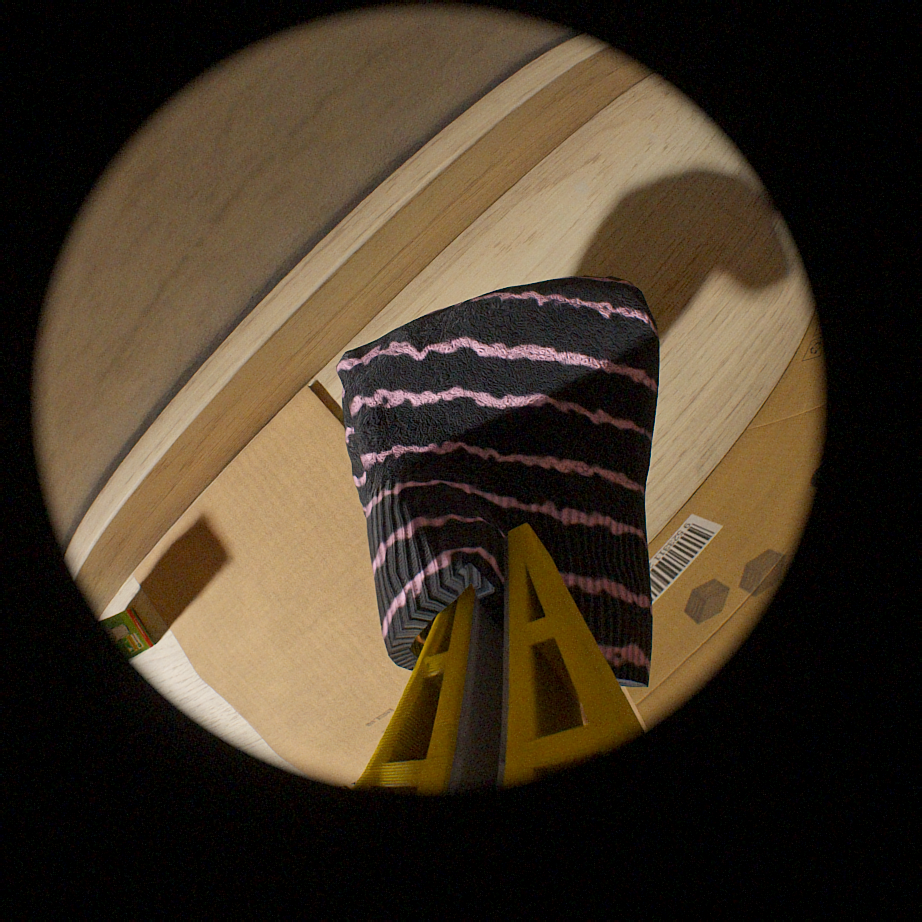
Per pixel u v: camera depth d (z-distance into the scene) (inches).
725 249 7.97
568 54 6.17
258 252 5.85
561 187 8.73
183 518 9.22
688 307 8.01
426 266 9.04
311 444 8.87
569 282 3.61
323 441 8.83
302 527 8.66
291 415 9.00
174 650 9.15
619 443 3.32
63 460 5.51
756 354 7.66
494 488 3.09
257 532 8.87
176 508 8.83
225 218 4.87
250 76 3.47
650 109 8.56
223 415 7.33
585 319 3.36
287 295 6.49
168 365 6.19
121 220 3.69
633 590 2.67
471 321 3.50
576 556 2.68
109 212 3.48
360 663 8.18
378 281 7.87
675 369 7.94
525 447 3.28
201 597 8.95
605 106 8.75
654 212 8.32
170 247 4.53
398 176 6.40
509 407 3.40
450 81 5.69
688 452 7.74
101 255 3.79
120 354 5.15
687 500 7.64
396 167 6.63
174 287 5.08
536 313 3.42
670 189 8.31
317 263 6.46
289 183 5.21
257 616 8.47
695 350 7.91
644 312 3.32
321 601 8.35
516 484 3.11
